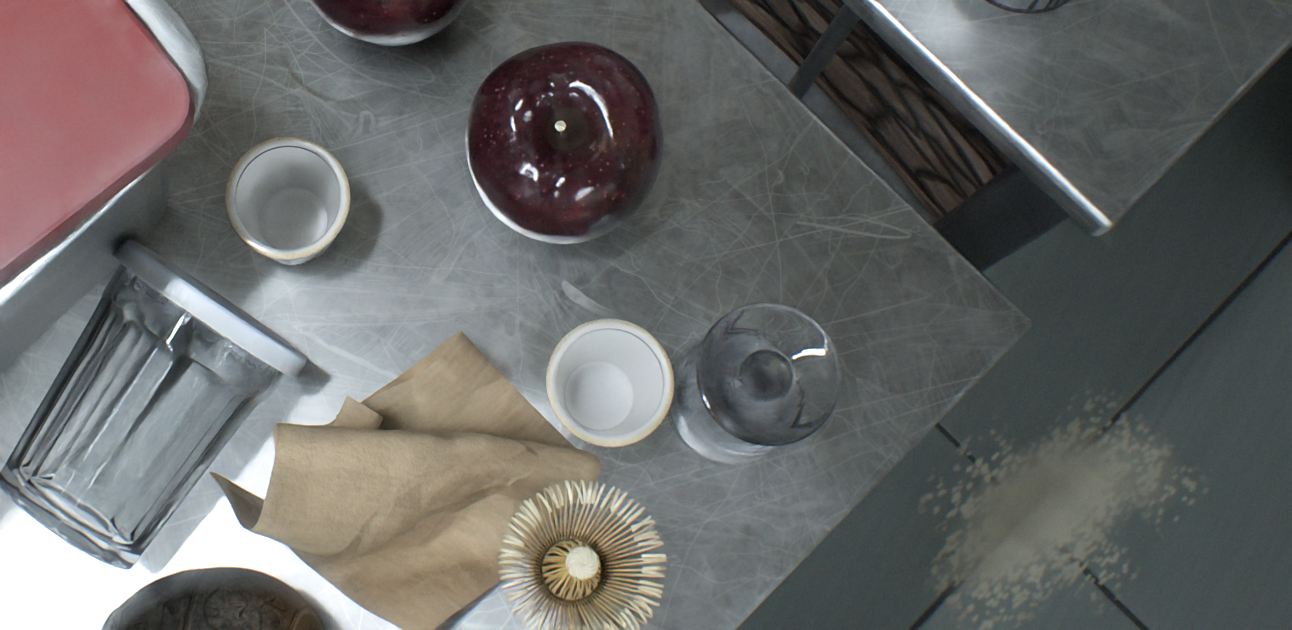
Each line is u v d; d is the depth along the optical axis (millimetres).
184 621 769
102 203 688
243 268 888
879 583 1694
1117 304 1742
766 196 892
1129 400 1726
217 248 891
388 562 857
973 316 879
